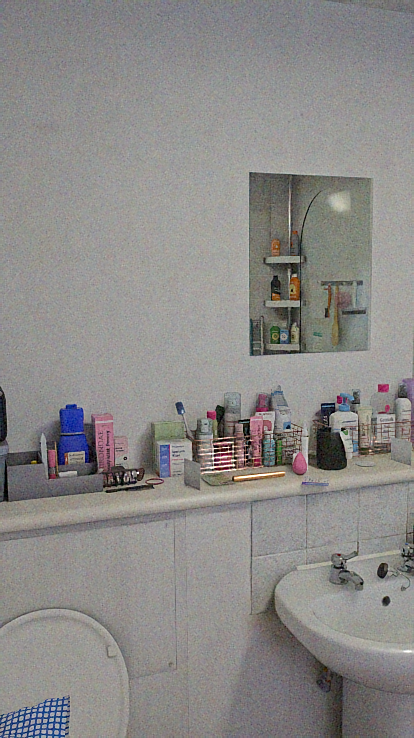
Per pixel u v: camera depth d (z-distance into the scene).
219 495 1.644
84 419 1.801
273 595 1.742
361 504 1.802
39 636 1.537
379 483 1.796
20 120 1.664
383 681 1.407
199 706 1.714
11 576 1.517
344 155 1.973
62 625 1.556
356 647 1.402
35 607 1.544
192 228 1.843
